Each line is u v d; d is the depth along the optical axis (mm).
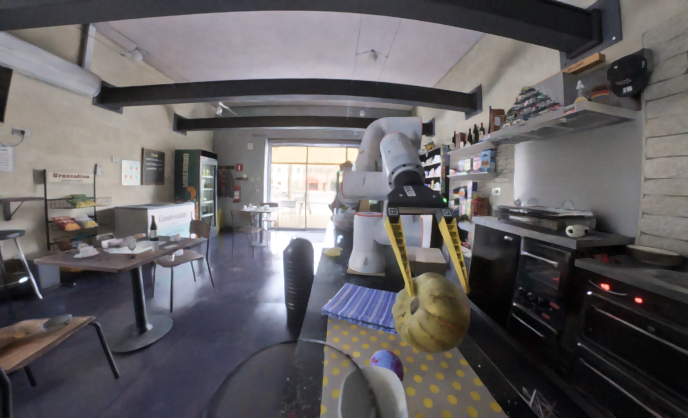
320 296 534
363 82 2354
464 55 2621
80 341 1062
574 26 1025
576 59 1192
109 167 2296
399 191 329
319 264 777
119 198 2453
